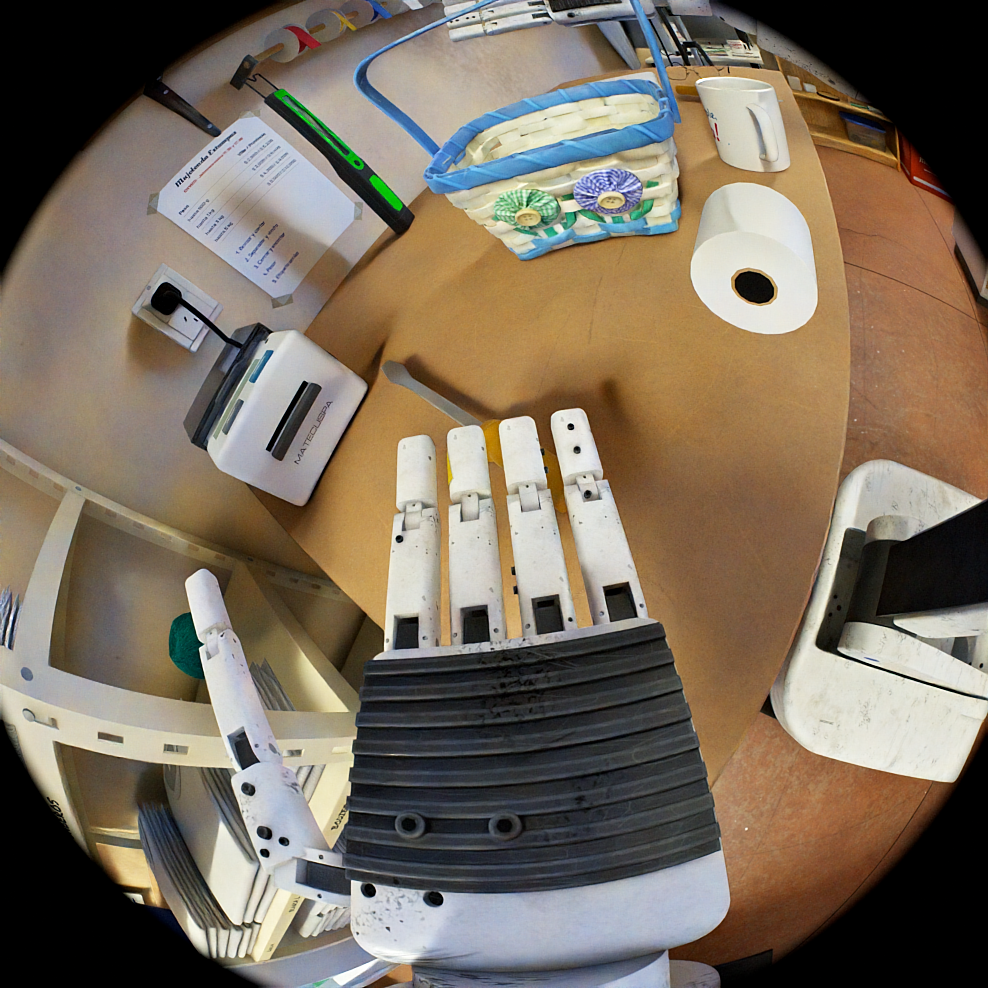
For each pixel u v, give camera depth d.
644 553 0.177
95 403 0.303
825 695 0.385
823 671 0.402
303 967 0.264
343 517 0.298
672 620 0.159
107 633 0.364
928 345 0.620
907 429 0.653
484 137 0.253
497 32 0.142
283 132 0.335
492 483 0.236
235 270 0.403
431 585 0.117
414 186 0.552
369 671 0.086
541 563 0.114
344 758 0.274
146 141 0.176
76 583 0.314
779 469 0.154
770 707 0.572
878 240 0.772
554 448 0.223
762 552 0.148
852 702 0.351
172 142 0.213
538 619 0.105
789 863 0.428
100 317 0.267
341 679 0.369
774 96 0.126
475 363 0.284
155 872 0.237
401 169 0.516
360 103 0.388
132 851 0.304
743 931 0.353
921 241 0.615
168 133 0.196
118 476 0.359
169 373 0.385
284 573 0.576
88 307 0.244
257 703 0.097
